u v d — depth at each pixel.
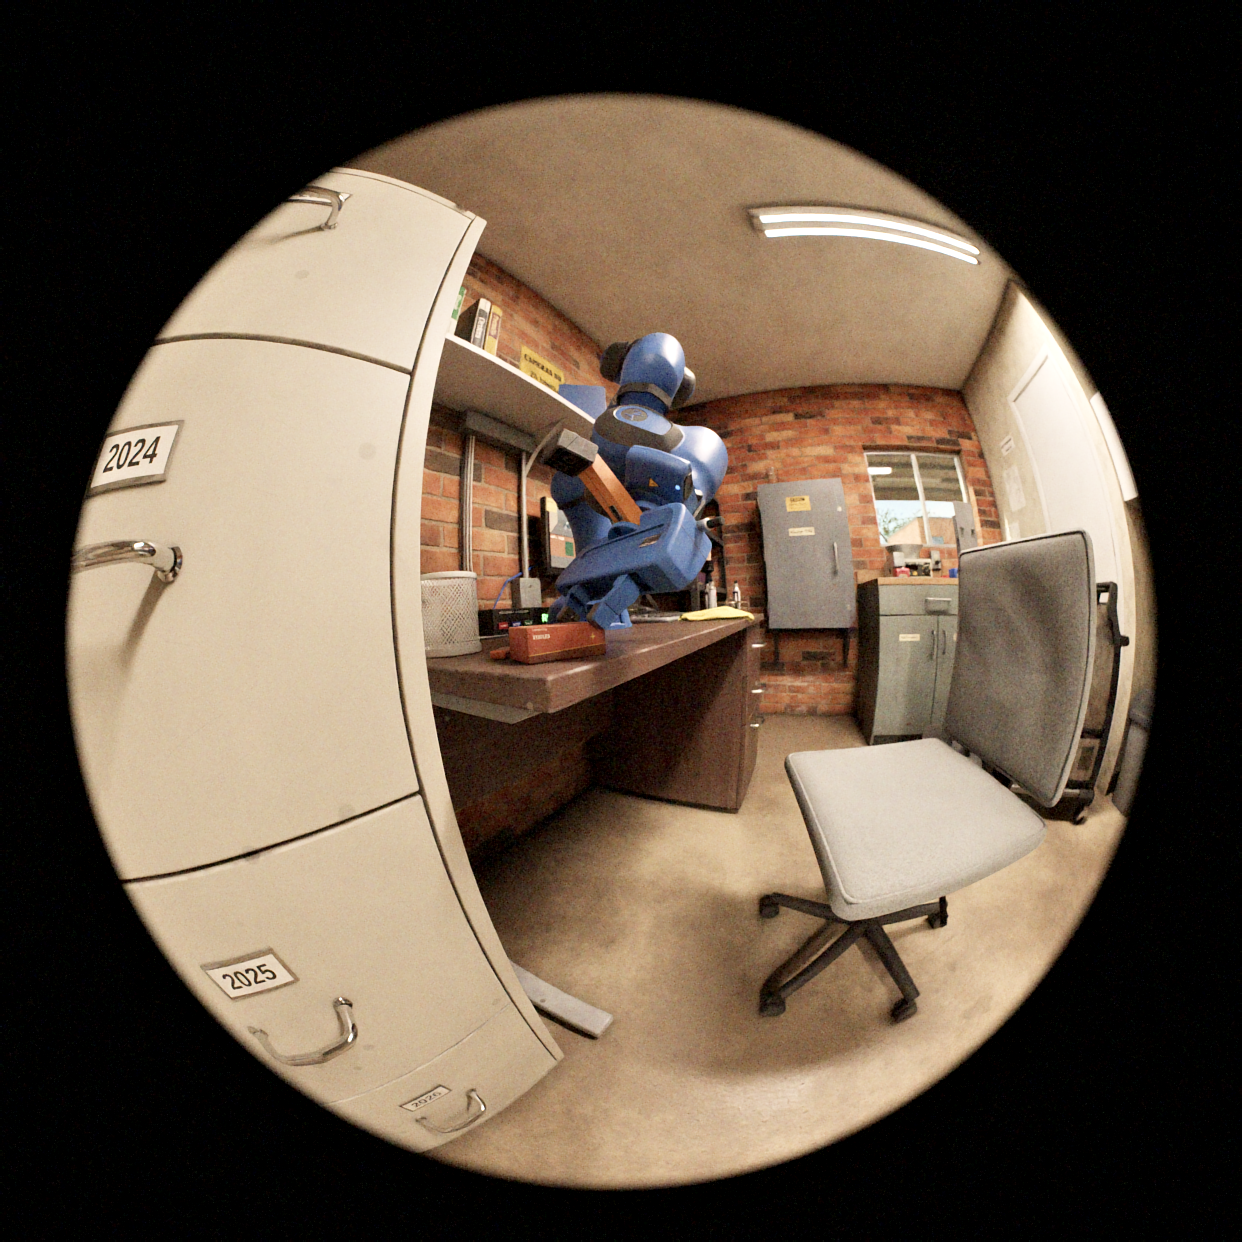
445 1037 0.142
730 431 2.162
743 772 1.109
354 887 0.141
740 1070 0.203
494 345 0.667
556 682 0.219
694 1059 0.256
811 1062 0.162
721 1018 0.348
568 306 1.189
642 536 0.310
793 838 0.919
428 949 0.174
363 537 0.172
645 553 0.271
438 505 0.838
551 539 1.145
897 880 0.230
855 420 1.659
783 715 2.184
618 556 0.310
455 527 0.896
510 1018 0.220
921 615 1.236
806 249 0.586
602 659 0.278
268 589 0.119
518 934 0.627
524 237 0.665
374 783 0.174
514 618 0.760
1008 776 0.266
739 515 2.234
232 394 0.064
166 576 0.055
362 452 0.161
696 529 0.272
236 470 0.087
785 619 1.921
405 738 0.199
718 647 1.119
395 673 0.196
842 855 0.312
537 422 1.005
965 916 0.292
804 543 1.804
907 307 0.646
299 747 0.133
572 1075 0.231
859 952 0.396
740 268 0.843
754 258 0.752
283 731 0.125
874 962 0.345
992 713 0.346
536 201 0.458
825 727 1.839
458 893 0.216
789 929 0.553
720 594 2.379
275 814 0.109
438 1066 0.110
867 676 1.619
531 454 1.109
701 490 0.354
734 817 1.117
